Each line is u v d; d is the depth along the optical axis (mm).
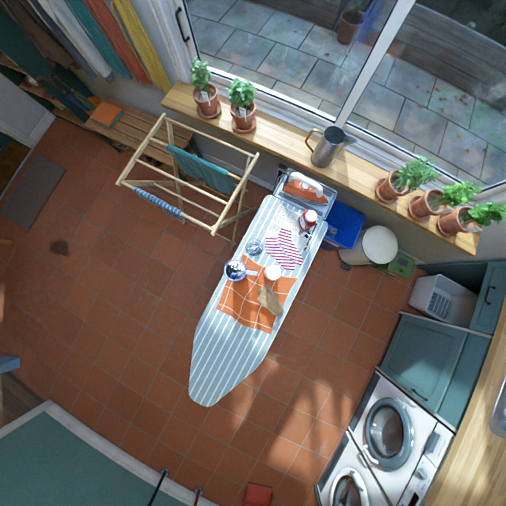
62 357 1725
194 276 1851
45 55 1106
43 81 1345
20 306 1797
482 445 825
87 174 2016
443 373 1110
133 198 1970
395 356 1546
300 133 1027
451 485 796
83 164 2035
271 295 945
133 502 1281
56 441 1388
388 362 1582
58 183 2003
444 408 1012
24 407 1641
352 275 1851
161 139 1585
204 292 1829
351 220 1637
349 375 1711
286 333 1773
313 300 1817
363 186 982
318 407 1668
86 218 1941
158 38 865
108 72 1167
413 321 1545
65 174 2019
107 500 1212
